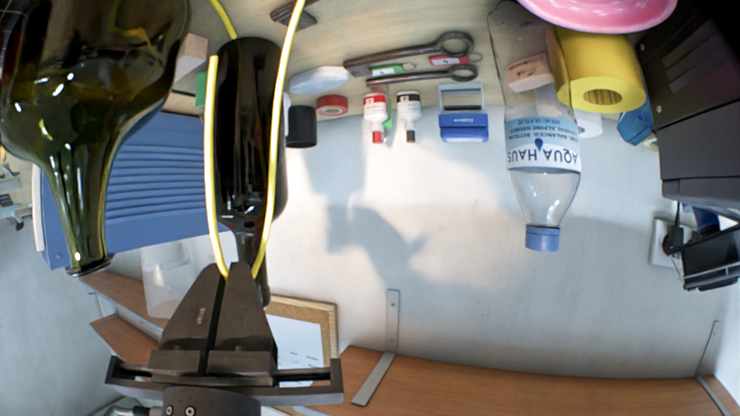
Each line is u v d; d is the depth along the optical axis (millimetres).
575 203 338
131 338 1126
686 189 78
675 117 68
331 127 490
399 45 212
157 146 299
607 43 85
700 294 218
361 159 483
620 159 275
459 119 302
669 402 220
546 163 138
